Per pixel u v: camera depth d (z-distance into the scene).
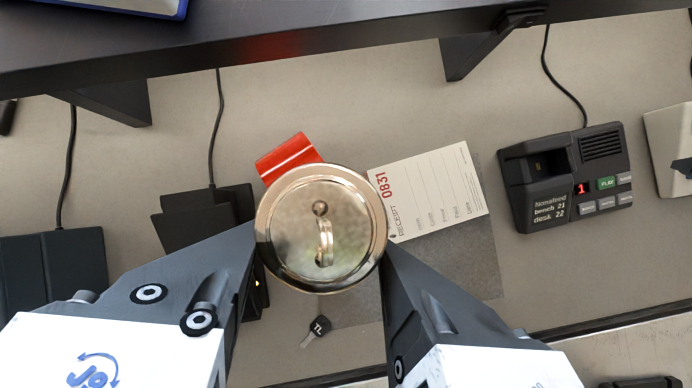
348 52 0.417
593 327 0.444
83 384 0.053
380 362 0.397
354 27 0.199
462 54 0.363
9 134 0.389
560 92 0.430
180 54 0.196
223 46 0.195
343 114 0.412
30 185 0.387
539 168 0.407
